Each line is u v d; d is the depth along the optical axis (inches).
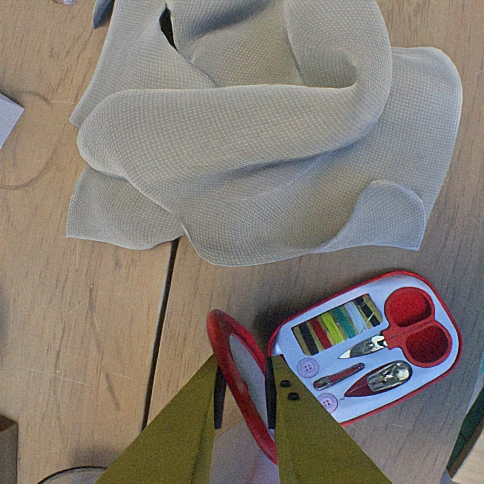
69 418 10.04
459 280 8.55
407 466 8.84
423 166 8.28
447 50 8.37
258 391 6.45
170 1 7.19
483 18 8.19
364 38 5.90
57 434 10.13
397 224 7.85
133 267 9.60
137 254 9.57
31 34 9.83
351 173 8.73
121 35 8.47
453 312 8.59
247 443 7.55
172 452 3.15
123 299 9.67
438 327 8.12
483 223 8.43
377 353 8.13
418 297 8.43
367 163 8.66
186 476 2.80
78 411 9.99
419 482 8.81
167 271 9.53
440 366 7.83
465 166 8.44
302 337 8.48
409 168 8.41
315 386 8.07
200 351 9.44
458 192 8.48
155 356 9.84
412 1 8.42
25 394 10.22
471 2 8.21
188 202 7.02
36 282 10.01
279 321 9.16
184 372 9.52
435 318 8.15
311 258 9.00
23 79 9.89
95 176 8.20
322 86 6.93
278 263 9.11
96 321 9.80
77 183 8.62
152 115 6.40
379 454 8.93
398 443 8.86
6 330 10.21
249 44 8.12
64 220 9.82
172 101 6.59
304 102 5.89
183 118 6.24
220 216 7.64
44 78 9.80
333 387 8.06
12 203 10.04
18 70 9.91
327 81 6.66
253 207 8.09
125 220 7.80
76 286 9.84
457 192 8.49
